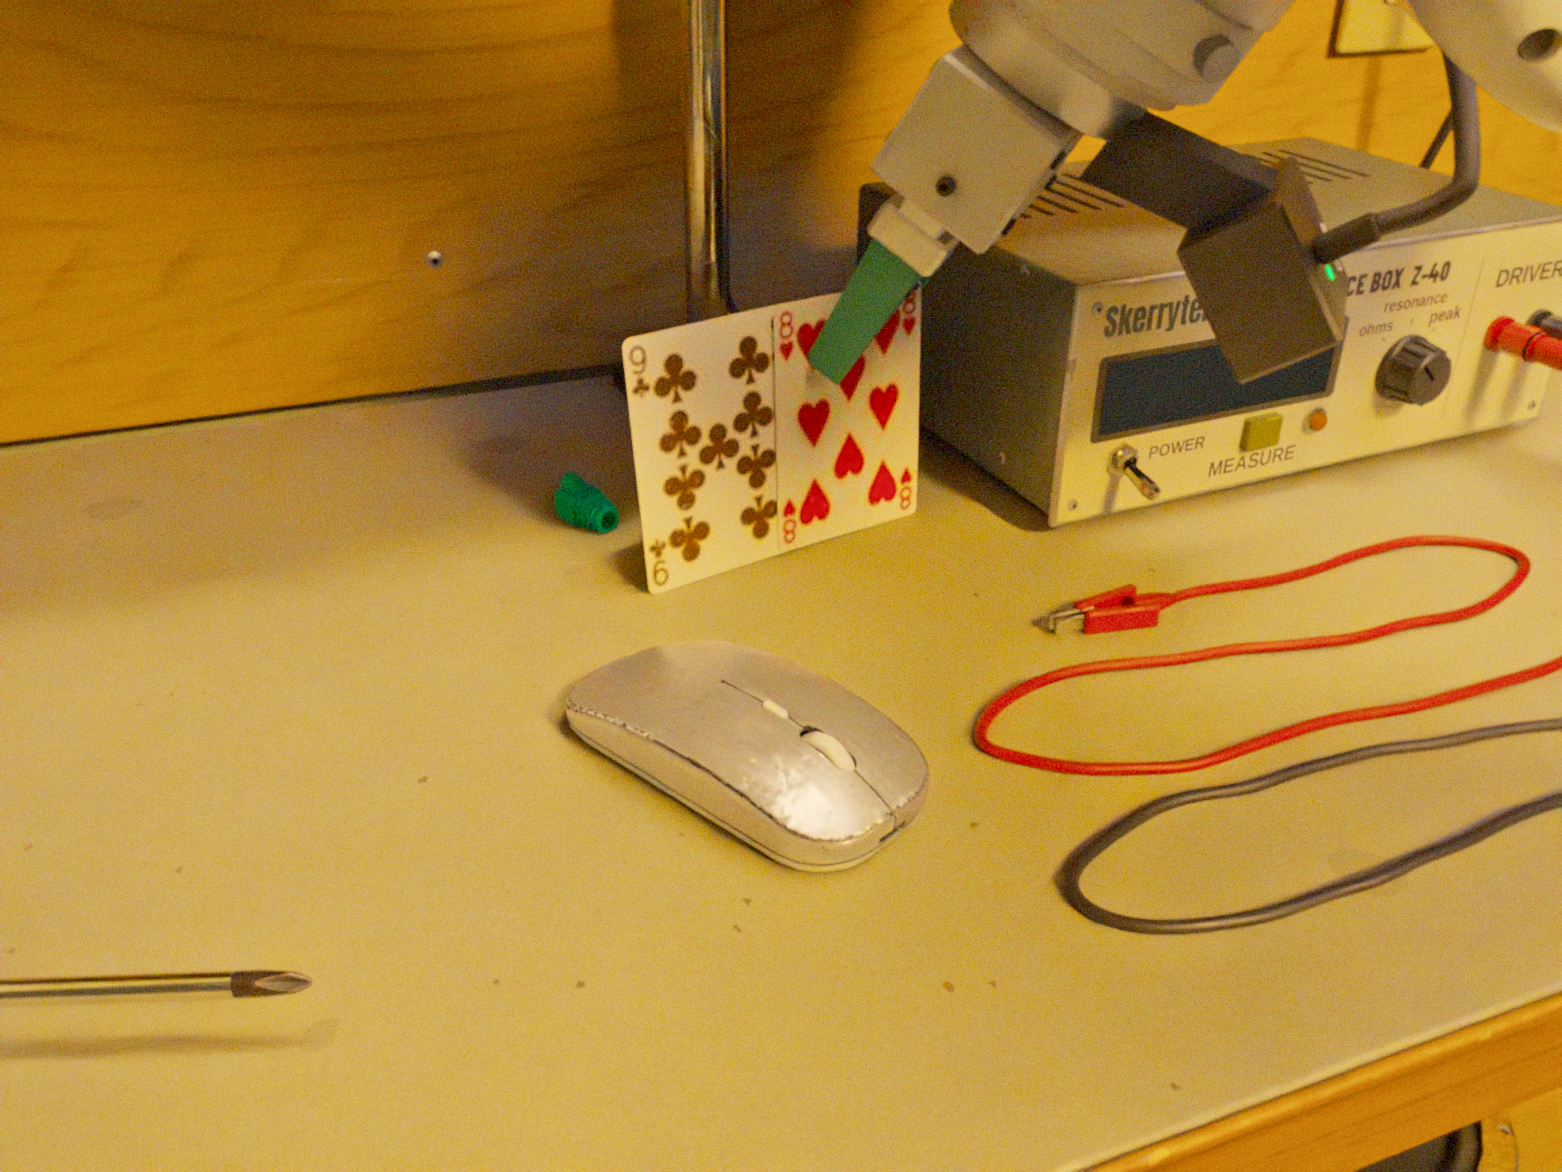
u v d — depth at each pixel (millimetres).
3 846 360
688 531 474
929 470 566
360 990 318
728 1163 280
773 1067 301
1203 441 520
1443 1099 319
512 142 592
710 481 473
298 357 600
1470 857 364
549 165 603
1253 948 334
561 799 379
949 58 396
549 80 586
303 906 342
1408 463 578
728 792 354
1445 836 371
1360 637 453
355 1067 299
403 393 637
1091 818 375
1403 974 327
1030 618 466
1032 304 491
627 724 378
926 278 495
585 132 602
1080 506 508
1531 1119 772
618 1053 304
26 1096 292
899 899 347
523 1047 305
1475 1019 316
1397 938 337
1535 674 435
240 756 394
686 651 409
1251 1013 316
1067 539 515
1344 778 392
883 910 343
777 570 492
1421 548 513
